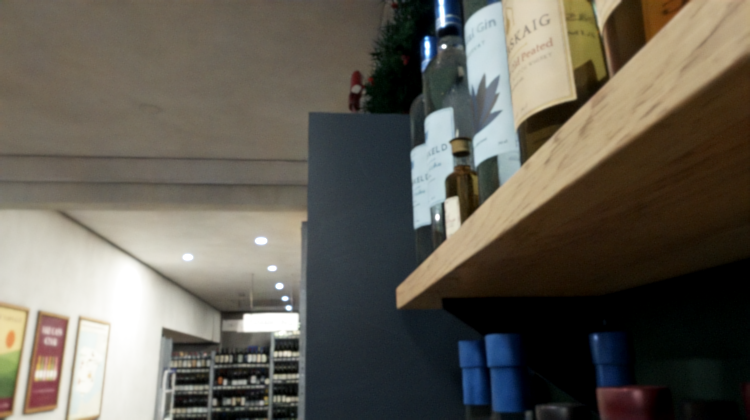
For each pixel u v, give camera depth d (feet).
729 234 1.091
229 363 33.280
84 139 8.958
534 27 1.110
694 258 1.339
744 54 0.455
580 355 1.978
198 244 16.505
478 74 1.447
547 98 1.057
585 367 1.967
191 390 32.256
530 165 0.905
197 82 7.282
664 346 1.685
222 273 21.470
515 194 0.971
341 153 2.710
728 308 1.426
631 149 0.642
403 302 2.185
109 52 6.555
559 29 1.074
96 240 14.958
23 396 11.275
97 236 15.024
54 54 6.569
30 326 11.526
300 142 9.284
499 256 1.256
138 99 7.695
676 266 1.447
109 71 6.966
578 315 2.020
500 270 1.442
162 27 6.106
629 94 0.620
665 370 1.679
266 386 32.705
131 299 17.863
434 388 2.438
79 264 13.894
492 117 1.382
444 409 2.418
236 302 31.954
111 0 5.645
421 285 1.819
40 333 11.893
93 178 9.859
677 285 1.628
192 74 7.084
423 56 2.448
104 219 13.602
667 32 0.554
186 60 6.763
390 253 2.593
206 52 6.604
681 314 1.609
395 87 5.001
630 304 1.869
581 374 1.958
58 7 5.732
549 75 1.064
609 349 1.461
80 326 13.835
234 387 32.483
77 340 13.696
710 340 1.490
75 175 9.801
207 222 14.104
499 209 1.055
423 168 2.230
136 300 18.365
